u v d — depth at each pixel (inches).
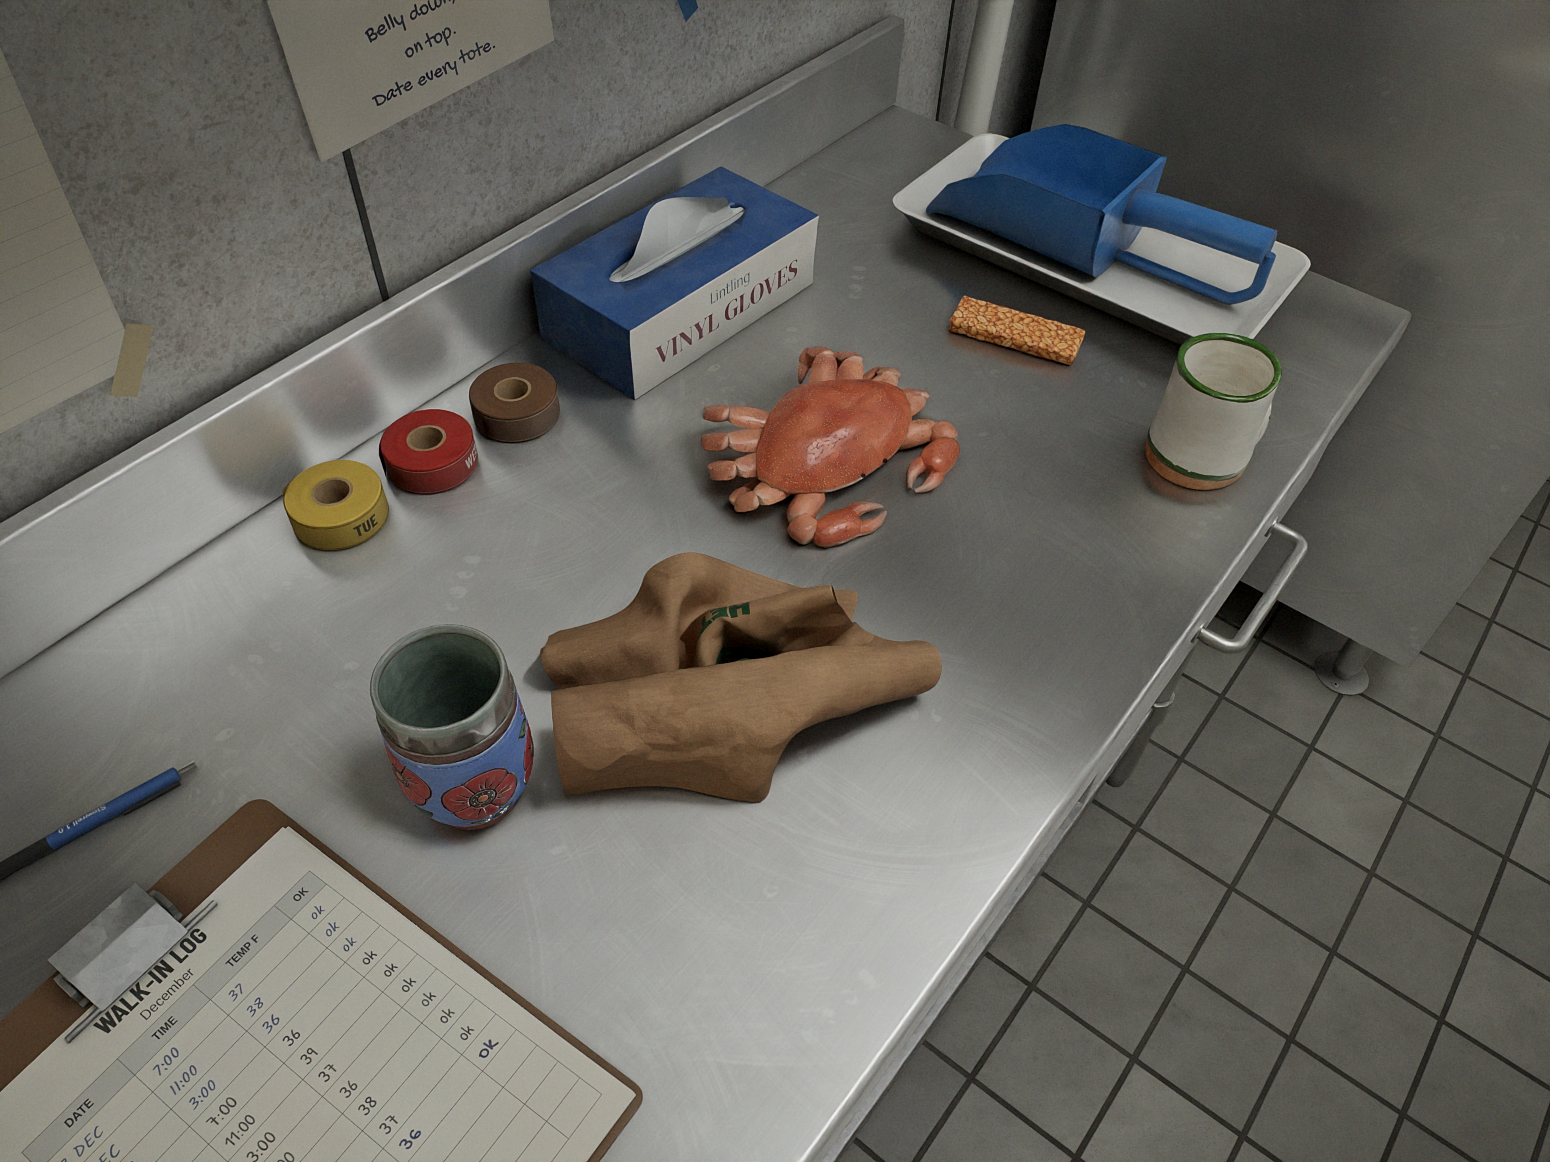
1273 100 54.37
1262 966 62.41
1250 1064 58.93
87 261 27.89
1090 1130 56.61
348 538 33.90
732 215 41.50
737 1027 25.36
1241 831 67.82
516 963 26.14
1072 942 63.02
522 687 31.14
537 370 38.17
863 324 42.16
